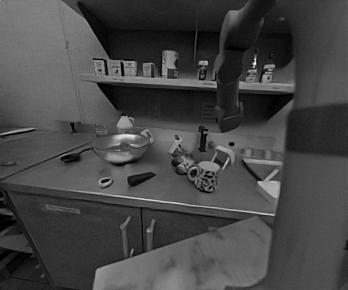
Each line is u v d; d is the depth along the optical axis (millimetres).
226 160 680
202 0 579
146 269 253
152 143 1020
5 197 572
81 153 767
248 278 249
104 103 1065
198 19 714
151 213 478
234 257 282
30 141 900
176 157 643
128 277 240
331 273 97
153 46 892
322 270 97
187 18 711
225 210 430
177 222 482
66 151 784
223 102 407
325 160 93
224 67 317
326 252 96
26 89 1088
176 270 254
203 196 480
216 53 871
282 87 697
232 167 715
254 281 245
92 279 693
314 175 97
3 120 1216
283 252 114
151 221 482
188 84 737
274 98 924
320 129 93
